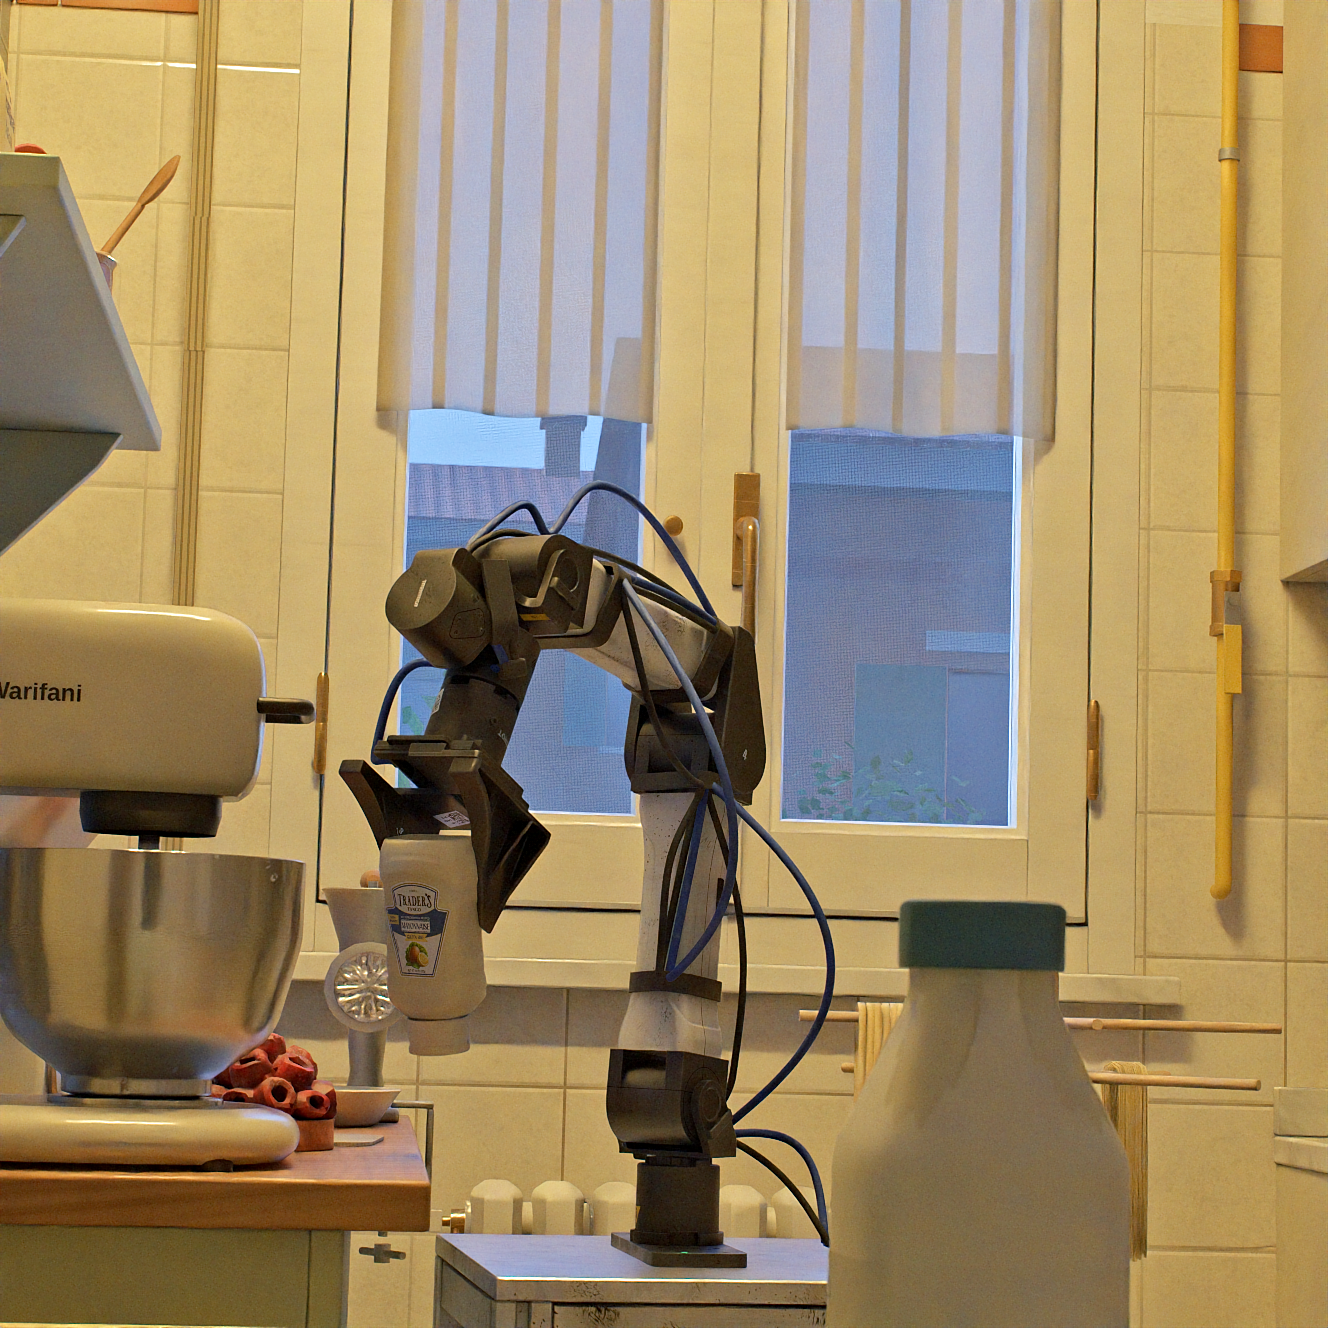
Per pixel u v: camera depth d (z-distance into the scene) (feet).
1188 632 10.878
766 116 10.937
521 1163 10.473
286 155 10.765
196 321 10.584
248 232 10.724
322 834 10.529
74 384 8.443
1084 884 10.750
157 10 10.769
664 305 10.831
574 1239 8.147
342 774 6.970
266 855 10.504
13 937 6.325
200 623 6.462
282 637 10.587
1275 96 11.115
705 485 10.732
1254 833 10.823
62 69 10.725
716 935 7.759
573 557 7.213
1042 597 10.844
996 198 10.850
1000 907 2.645
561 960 10.446
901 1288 2.566
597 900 10.590
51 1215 6.002
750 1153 7.762
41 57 10.723
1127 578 10.879
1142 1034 10.712
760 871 10.651
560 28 10.828
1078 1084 2.631
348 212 10.764
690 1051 7.590
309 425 10.673
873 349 10.764
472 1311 7.419
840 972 10.524
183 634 6.442
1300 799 10.851
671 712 7.899
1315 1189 10.249
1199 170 11.061
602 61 10.766
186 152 10.734
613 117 10.768
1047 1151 2.586
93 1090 6.384
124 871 6.247
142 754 6.402
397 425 10.701
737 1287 7.074
